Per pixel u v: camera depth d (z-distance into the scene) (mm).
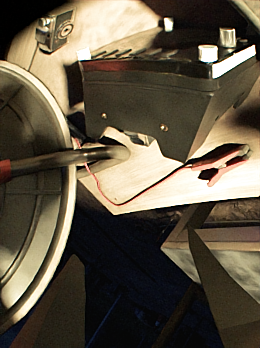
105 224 2752
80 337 115
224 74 92
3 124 191
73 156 239
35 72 243
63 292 107
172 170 320
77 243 4634
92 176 449
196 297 1701
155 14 132
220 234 386
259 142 215
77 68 219
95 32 163
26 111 206
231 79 101
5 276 222
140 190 405
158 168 331
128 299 7498
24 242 236
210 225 1653
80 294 120
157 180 357
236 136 223
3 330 217
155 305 5627
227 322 75
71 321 110
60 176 255
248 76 125
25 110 205
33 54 211
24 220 234
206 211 504
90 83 114
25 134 214
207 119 117
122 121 135
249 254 326
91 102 130
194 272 487
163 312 5888
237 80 111
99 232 3150
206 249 102
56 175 251
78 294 118
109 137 319
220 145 244
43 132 229
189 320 4987
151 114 120
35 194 237
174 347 5629
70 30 157
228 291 83
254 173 253
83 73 109
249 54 101
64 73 232
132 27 150
